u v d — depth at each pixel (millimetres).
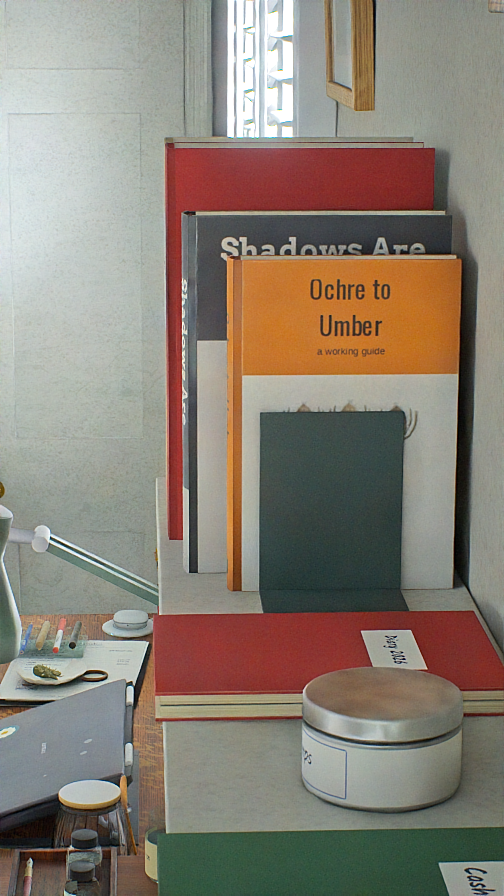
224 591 1390
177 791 1040
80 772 2642
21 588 4320
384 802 1009
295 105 2310
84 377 4221
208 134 4084
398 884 899
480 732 1125
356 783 1010
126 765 2636
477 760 1083
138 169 4127
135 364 4220
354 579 1387
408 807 1012
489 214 1304
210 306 1389
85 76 4066
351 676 1066
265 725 1134
